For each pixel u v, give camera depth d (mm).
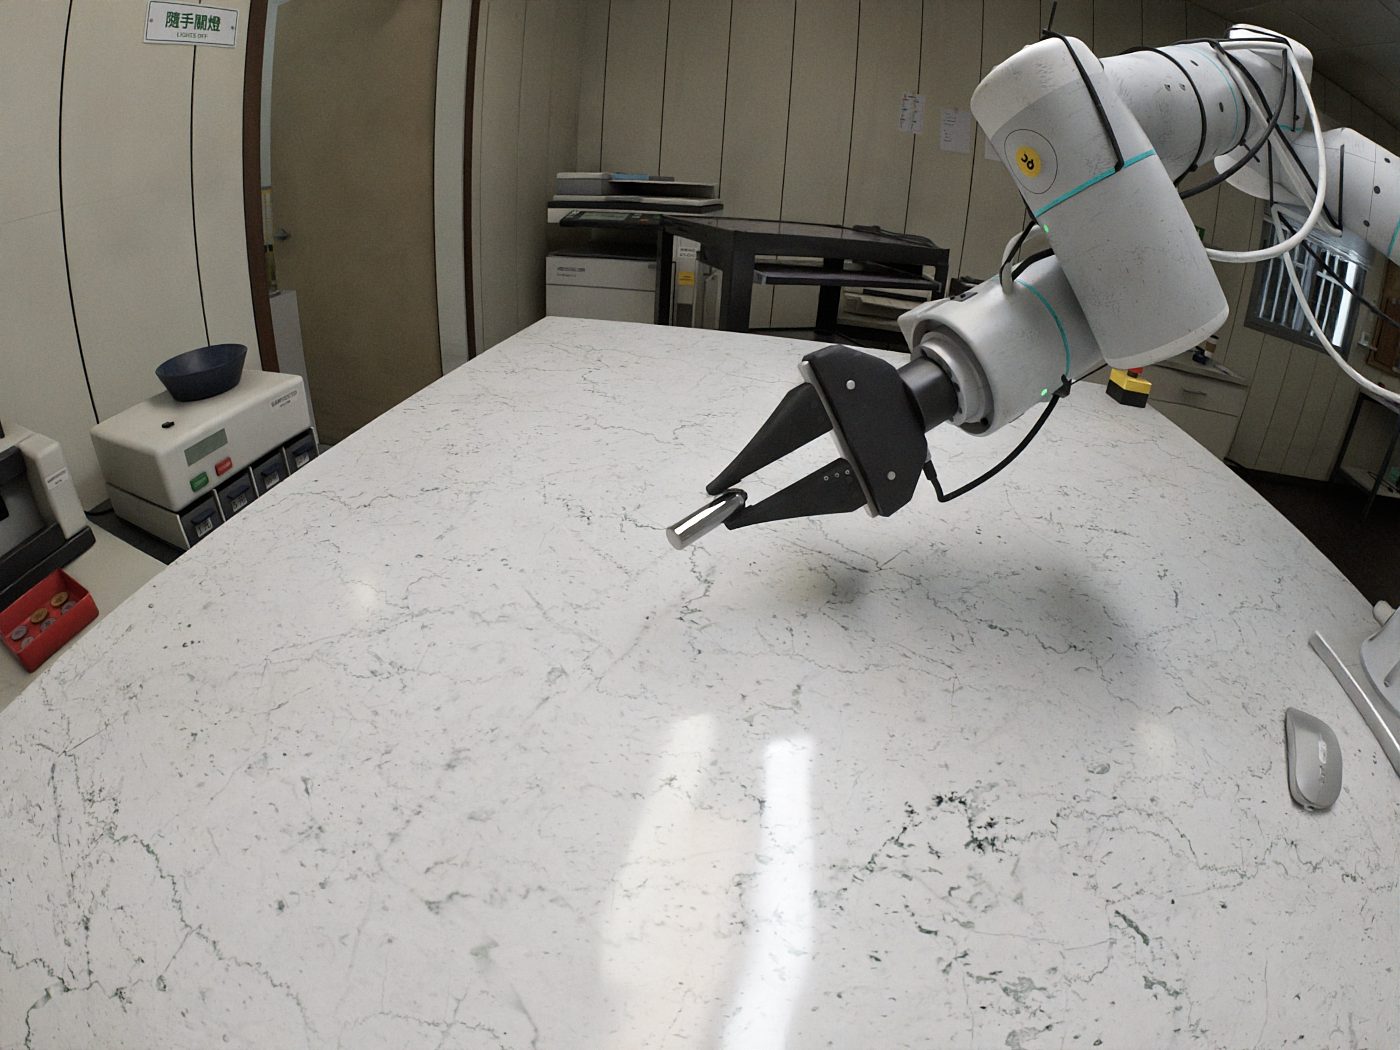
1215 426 2017
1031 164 295
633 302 2219
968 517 559
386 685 322
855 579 463
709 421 751
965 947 182
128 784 193
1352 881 112
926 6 2143
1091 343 352
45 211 493
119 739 217
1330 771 183
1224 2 1528
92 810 164
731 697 345
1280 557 466
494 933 190
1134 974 139
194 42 675
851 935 197
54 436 584
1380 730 198
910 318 423
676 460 645
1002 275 358
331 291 2107
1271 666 316
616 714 327
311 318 2183
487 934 188
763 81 2451
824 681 359
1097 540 518
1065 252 310
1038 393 357
